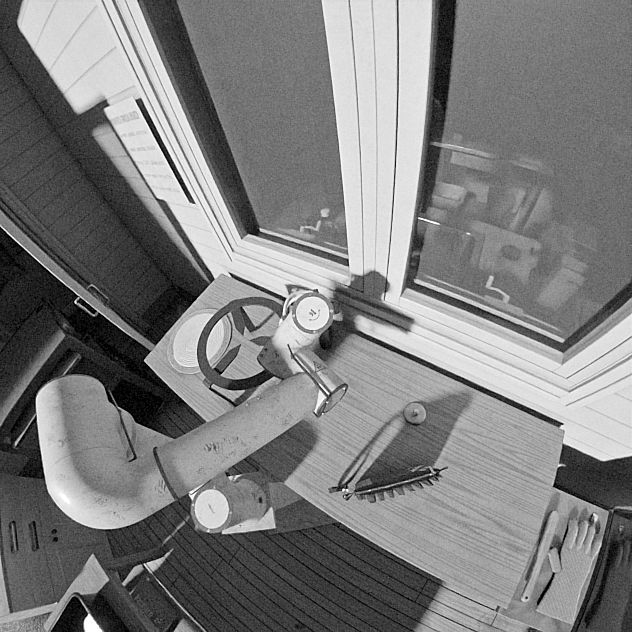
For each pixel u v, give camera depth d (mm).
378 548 1154
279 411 392
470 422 690
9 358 970
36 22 434
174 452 302
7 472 1361
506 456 613
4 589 538
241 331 748
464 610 874
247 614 1017
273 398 403
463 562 489
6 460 1349
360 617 954
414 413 716
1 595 519
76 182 1338
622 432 484
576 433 624
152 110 564
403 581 1030
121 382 1787
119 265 1850
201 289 1862
